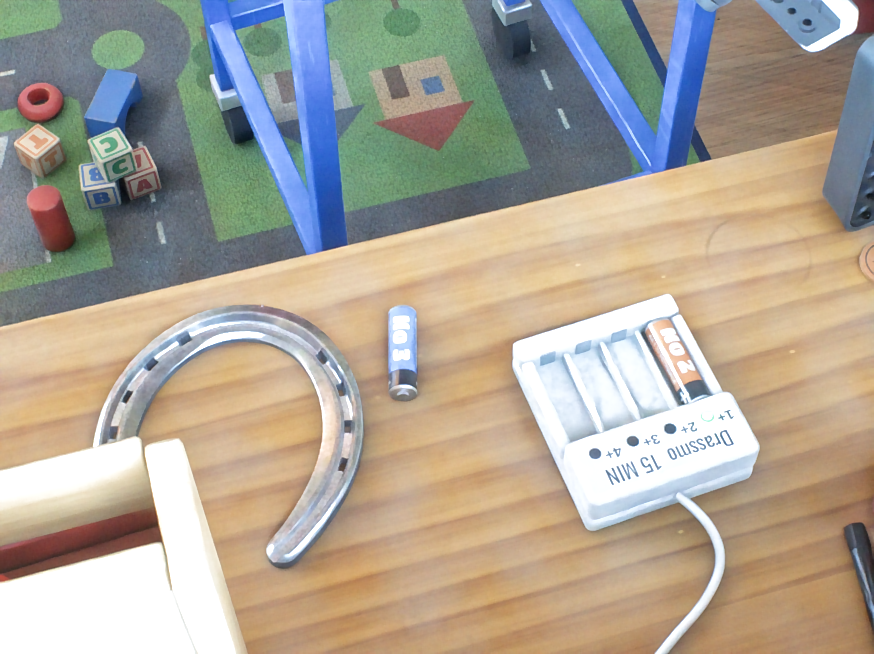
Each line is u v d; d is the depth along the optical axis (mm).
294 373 774
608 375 757
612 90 1622
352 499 735
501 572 713
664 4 1975
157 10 1973
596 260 810
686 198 832
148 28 1955
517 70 1909
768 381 768
